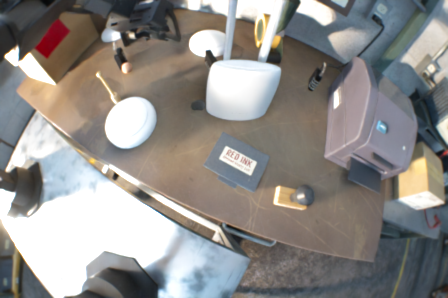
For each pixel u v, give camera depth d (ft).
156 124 1.223
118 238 1.076
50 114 1.232
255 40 1.644
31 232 0.936
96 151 1.120
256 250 3.431
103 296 0.677
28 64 1.093
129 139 1.088
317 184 1.100
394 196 1.163
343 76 1.146
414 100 1.243
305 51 1.676
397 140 0.736
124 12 0.555
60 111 1.246
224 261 1.067
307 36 1.695
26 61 1.032
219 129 1.227
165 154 1.140
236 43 1.625
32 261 0.807
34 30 0.243
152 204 3.732
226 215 1.010
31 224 0.970
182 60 1.488
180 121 1.239
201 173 1.104
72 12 0.408
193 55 1.520
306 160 1.166
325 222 0.995
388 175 0.896
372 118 0.768
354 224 0.979
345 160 1.044
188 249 1.091
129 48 1.570
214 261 1.065
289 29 1.738
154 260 1.039
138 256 1.039
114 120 1.100
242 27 1.769
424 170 0.815
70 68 1.480
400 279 2.546
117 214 1.147
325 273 3.127
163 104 1.291
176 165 1.116
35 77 1.423
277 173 1.123
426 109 1.038
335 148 1.026
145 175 1.079
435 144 1.431
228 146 1.118
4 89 2.084
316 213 1.021
